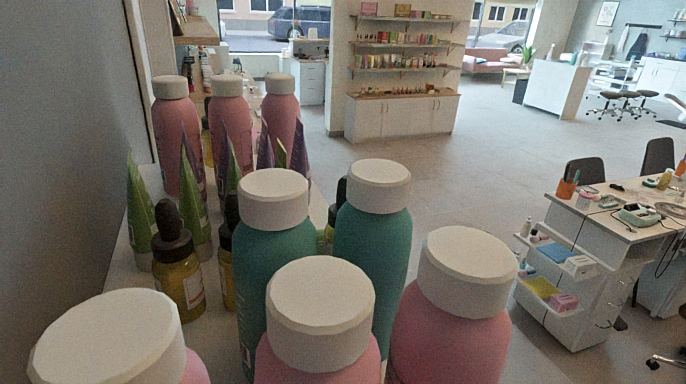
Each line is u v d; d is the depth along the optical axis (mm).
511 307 2333
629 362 2006
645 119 6755
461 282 121
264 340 123
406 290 152
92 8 351
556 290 1989
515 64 9481
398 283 205
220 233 243
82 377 83
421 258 135
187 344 240
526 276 2099
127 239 337
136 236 281
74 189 248
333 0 4325
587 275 1761
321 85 6378
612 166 4584
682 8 8066
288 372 110
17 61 190
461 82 9149
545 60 6651
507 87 8859
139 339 93
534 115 6623
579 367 1963
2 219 160
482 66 9092
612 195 2015
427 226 3136
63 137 240
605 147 5225
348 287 113
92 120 308
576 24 10325
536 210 3481
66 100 253
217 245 335
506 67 9359
